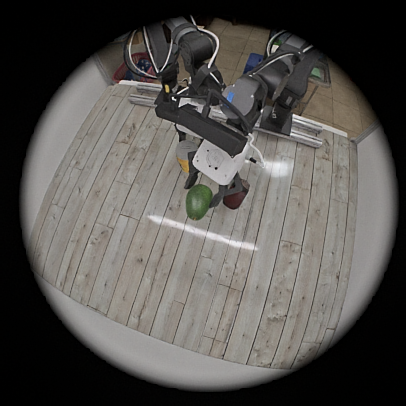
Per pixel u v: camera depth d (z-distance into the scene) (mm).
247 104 250
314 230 568
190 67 346
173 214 588
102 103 728
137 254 554
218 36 1996
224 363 447
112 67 1325
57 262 544
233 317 501
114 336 418
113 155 651
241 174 624
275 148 651
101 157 650
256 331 489
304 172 624
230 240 563
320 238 560
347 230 565
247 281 529
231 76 1761
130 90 744
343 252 546
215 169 346
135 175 627
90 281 529
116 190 613
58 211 594
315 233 565
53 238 567
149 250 557
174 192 608
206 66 312
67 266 541
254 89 241
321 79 1167
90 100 692
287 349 469
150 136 671
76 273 536
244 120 256
